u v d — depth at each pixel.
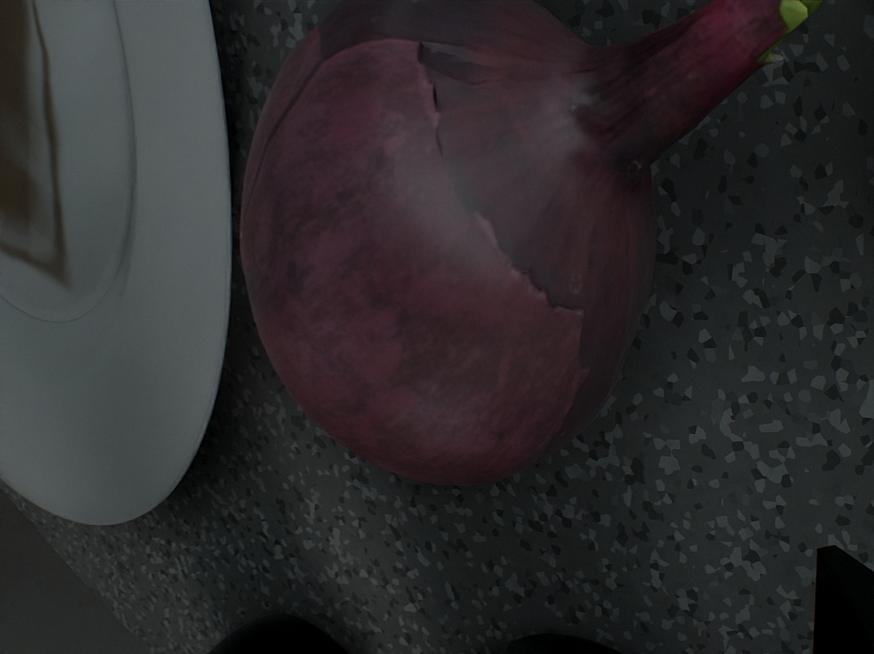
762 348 0.175
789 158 0.159
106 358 0.272
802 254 0.164
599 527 0.213
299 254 0.134
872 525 0.174
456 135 0.128
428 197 0.127
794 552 0.186
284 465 0.271
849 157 0.153
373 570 0.265
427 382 0.132
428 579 0.253
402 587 0.261
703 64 0.120
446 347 0.130
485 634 0.248
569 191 0.131
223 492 0.295
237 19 0.222
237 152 0.237
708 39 0.119
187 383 0.243
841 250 0.160
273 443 0.271
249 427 0.275
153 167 0.226
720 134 0.165
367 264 0.129
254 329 0.258
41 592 1.436
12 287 0.318
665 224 0.178
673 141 0.128
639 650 0.219
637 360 0.192
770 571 0.191
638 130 0.127
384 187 0.128
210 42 0.194
